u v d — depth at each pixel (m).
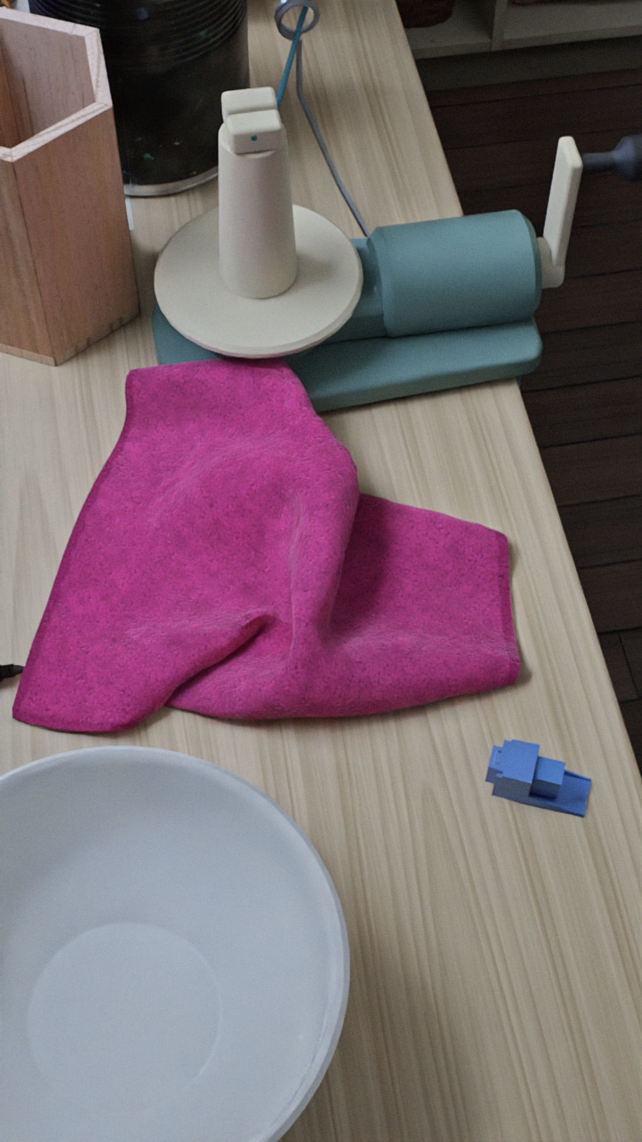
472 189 1.982
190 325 0.630
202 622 0.600
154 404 0.649
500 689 0.594
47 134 0.585
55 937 0.530
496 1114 0.508
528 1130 0.505
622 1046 0.520
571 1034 0.523
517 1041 0.521
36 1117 0.495
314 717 0.587
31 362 0.680
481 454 0.654
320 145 0.701
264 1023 0.510
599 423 1.778
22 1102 0.497
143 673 0.581
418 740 0.582
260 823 0.510
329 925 0.484
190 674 0.582
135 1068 0.509
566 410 1.788
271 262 0.622
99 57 0.609
